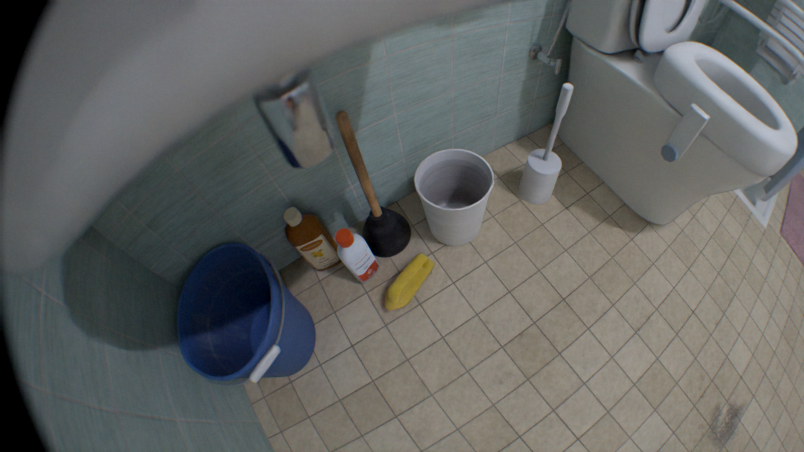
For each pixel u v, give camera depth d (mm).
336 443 546
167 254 432
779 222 959
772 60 1169
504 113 879
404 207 874
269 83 83
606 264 820
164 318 397
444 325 717
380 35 98
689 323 736
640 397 636
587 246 845
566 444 581
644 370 672
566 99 614
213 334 502
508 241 839
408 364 663
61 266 129
